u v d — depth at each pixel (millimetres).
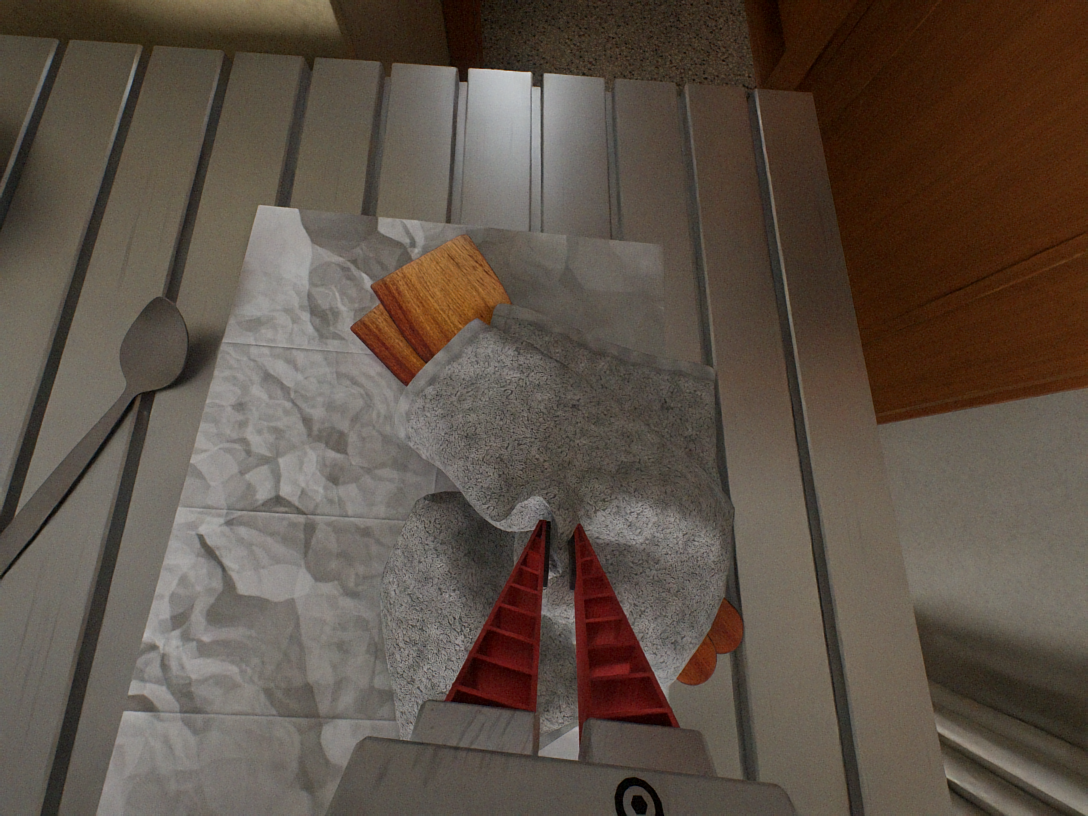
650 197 313
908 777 232
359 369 266
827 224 319
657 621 180
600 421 222
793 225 316
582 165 316
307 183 296
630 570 184
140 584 229
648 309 290
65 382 252
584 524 185
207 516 239
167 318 252
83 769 208
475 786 70
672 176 319
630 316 288
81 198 281
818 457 273
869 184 815
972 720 609
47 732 210
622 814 68
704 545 197
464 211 299
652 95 337
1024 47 570
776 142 335
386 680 226
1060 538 605
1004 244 580
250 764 212
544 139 319
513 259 292
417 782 70
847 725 240
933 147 690
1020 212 563
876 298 783
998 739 566
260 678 222
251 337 266
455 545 206
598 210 307
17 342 255
